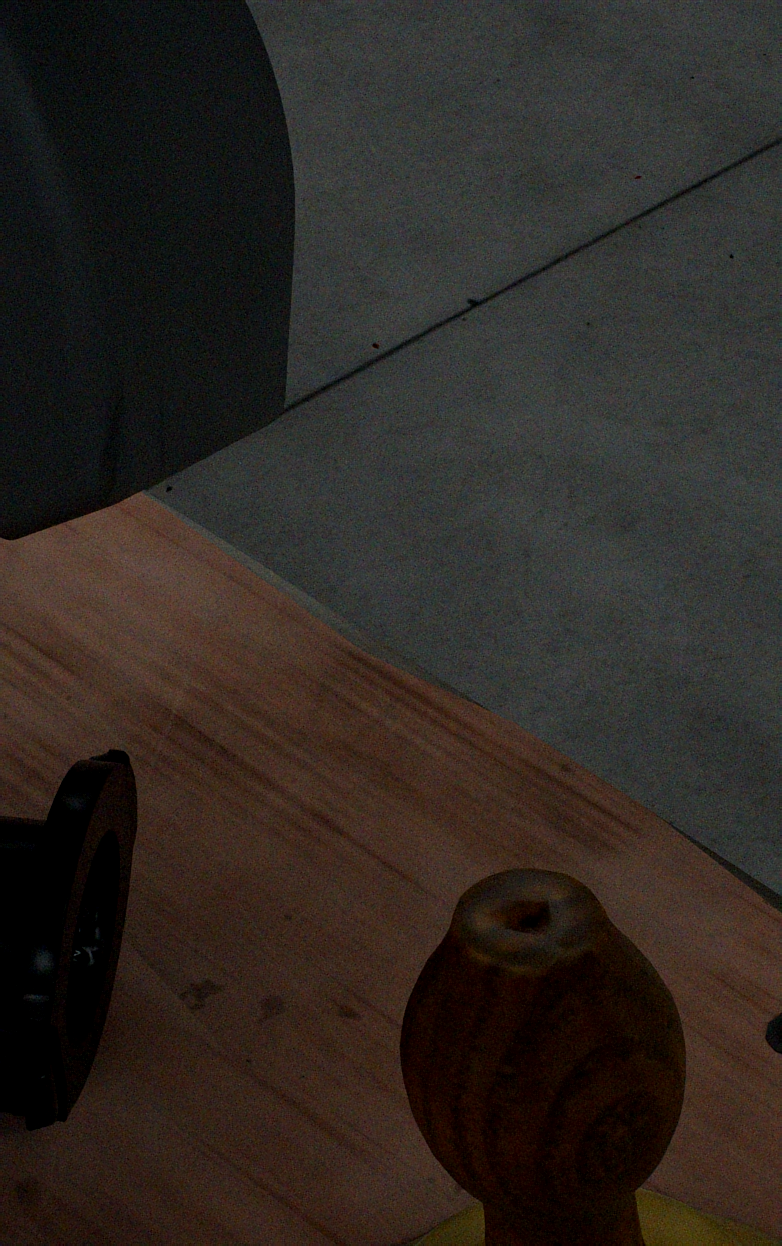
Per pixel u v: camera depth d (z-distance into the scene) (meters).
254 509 1.578
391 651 0.493
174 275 0.368
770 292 1.653
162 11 0.379
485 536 1.554
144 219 0.359
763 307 1.646
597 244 1.688
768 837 1.419
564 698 1.482
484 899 0.274
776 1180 0.423
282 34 1.832
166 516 0.515
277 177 0.402
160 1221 0.427
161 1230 0.426
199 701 0.488
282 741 0.482
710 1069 0.436
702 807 1.433
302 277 1.689
